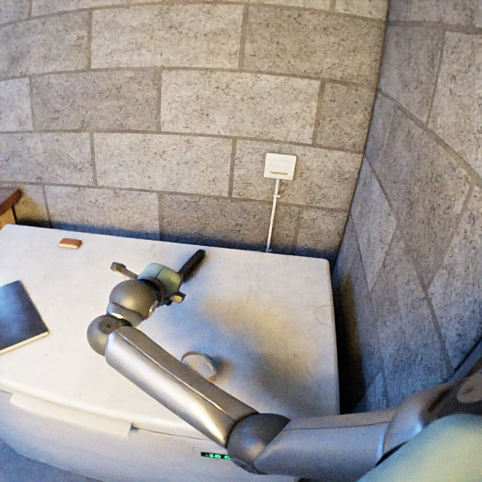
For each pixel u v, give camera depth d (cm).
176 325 84.2
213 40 94.0
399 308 68.3
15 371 66.9
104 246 107.0
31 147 119.1
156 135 114.0
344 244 126.4
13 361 69.0
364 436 27.3
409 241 68.3
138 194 127.8
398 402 57.9
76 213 135.1
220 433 44.2
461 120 48.2
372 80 96.5
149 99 106.8
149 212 131.9
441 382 45.3
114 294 58.4
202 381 49.1
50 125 113.6
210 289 95.3
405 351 61.0
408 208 70.5
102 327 52.9
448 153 53.6
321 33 89.7
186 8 88.1
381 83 92.8
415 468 9.7
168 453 74.5
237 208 127.5
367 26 86.4
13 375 65.9
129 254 104.8
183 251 107.7
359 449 26.7
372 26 86.1
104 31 93.0
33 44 94.9
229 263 104.6
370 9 82.8
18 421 80.5
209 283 97.2
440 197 56.0
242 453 41.2
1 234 108.0
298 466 33.0
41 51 96.7
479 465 9.1
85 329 80.1
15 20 88.9
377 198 93.2
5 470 106.5
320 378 73.8
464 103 46.8
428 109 61.5
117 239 110.4
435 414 22.8
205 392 47.3
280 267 104.6
